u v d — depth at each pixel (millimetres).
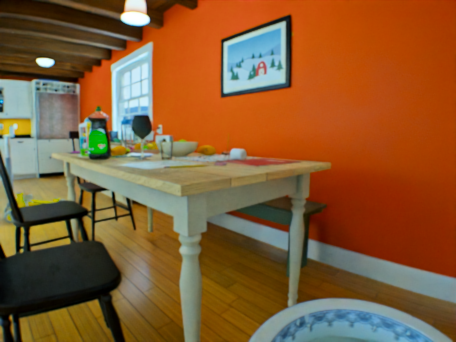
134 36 3304
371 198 1508
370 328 473
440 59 1181
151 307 1259
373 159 1485
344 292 1382
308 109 1766
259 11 1990
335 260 1682
